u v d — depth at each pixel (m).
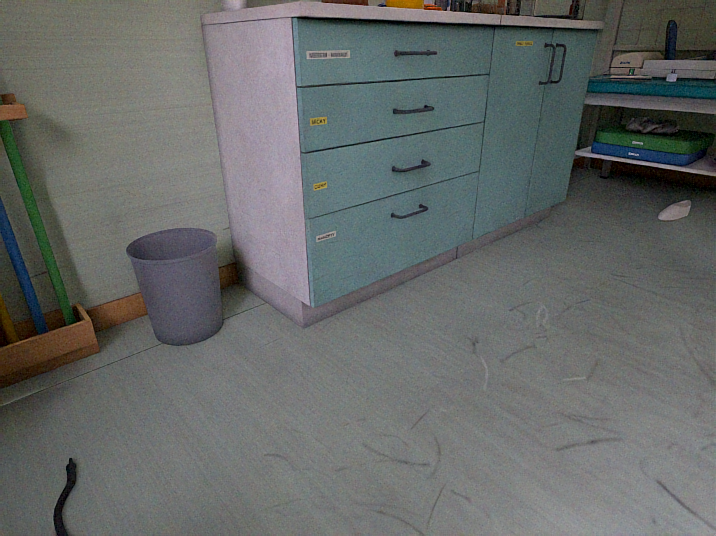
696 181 2.747
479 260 1.821
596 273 1.709
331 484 0.890
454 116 1.440
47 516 0.834
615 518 0.822
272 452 0.962
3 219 1.093
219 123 1.398
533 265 1.775
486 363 1.227
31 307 1.181
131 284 1.409
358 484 0.890
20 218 1.165
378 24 1.131
